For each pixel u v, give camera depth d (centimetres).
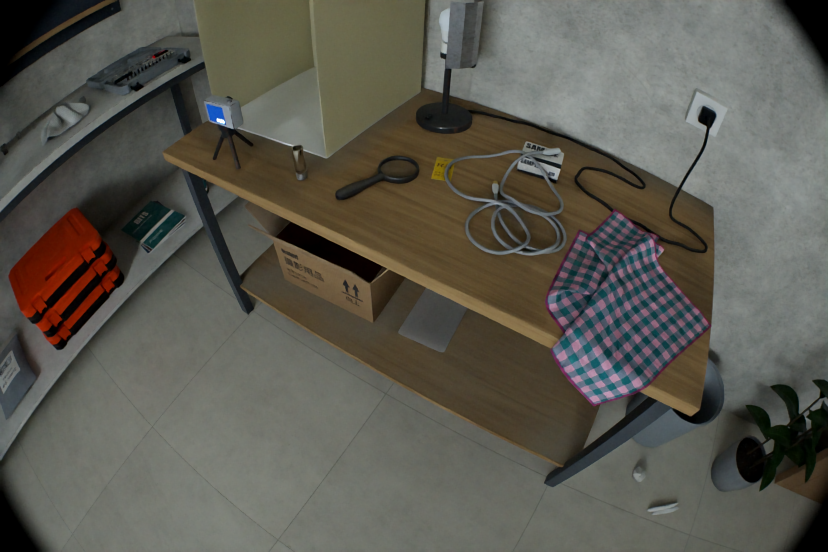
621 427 74.0
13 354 105.3
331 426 125.3
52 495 92.2
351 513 108.1
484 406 115.1
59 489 94.7
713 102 66.6
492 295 65.7
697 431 122.9
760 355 102.6
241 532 100.5
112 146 141.1
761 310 93.5
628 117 85.3
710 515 101.5
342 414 128.1
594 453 85.6
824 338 81.0
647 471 115.2
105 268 125.0
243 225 179.0
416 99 105.5
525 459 120.1
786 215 72.3
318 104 102.3
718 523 98.9
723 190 81.3
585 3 70.8
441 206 78.2
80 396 120.2
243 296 142.6
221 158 87.6
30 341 114.9
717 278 98.1
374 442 122.8
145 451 112.1
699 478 111.2
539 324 62.6
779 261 80.9
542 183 84.4
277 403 128.8
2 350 109.6
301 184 81.3
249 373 134.8
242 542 98.5
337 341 126.6
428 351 125.8
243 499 107.4
